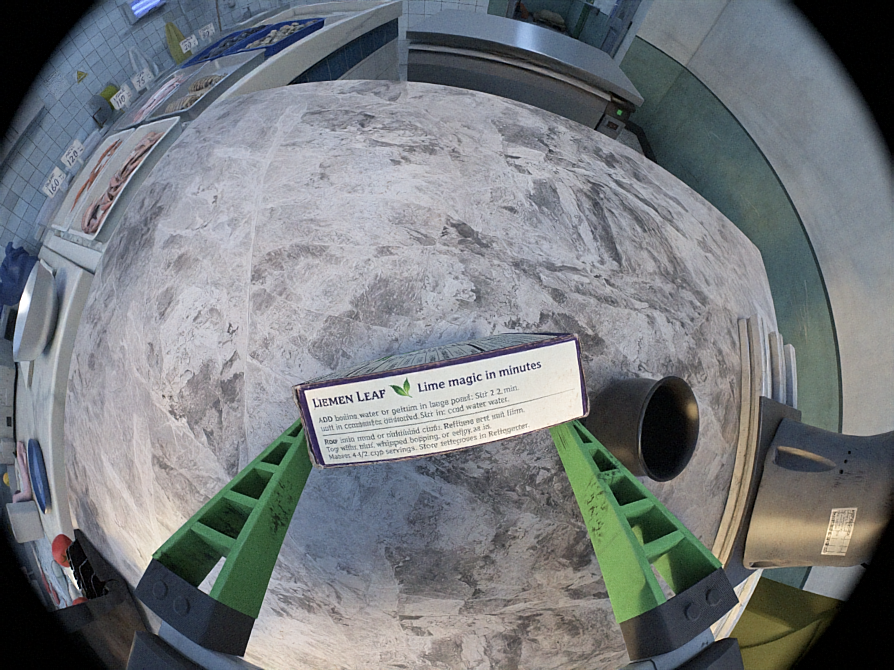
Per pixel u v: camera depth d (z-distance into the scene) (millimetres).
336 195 225
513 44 526
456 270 214
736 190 770
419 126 258
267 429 172
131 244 196
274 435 171
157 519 128
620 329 215
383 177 233
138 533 113
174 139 322
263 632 113
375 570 152
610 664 114
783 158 370
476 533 166
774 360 202
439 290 209
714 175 927
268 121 256
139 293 183
